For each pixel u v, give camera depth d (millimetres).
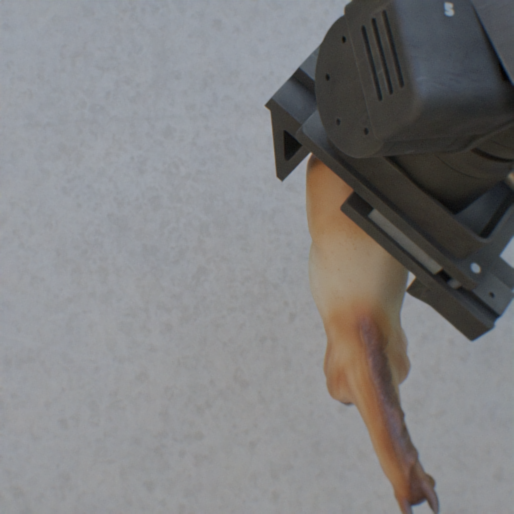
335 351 659
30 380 867
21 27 924
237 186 908
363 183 596
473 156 558
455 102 476
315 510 860
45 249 888
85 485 853
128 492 854
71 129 909
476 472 874
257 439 868
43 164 902
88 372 871
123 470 857
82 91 916
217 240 898
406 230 597
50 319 877
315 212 655
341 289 655
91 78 919
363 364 643
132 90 919
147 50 927
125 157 907
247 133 918
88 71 920
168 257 893
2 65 917
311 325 889
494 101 484
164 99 919
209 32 934
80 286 884
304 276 897
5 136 905
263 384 877
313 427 873
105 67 922
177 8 936
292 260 899
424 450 875
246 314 887
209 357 879
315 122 602
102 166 905
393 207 595
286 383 878
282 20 940
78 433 861
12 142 904
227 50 931
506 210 597
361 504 863
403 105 476
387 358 643
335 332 659
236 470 863
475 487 871
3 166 900
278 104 632
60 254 888
